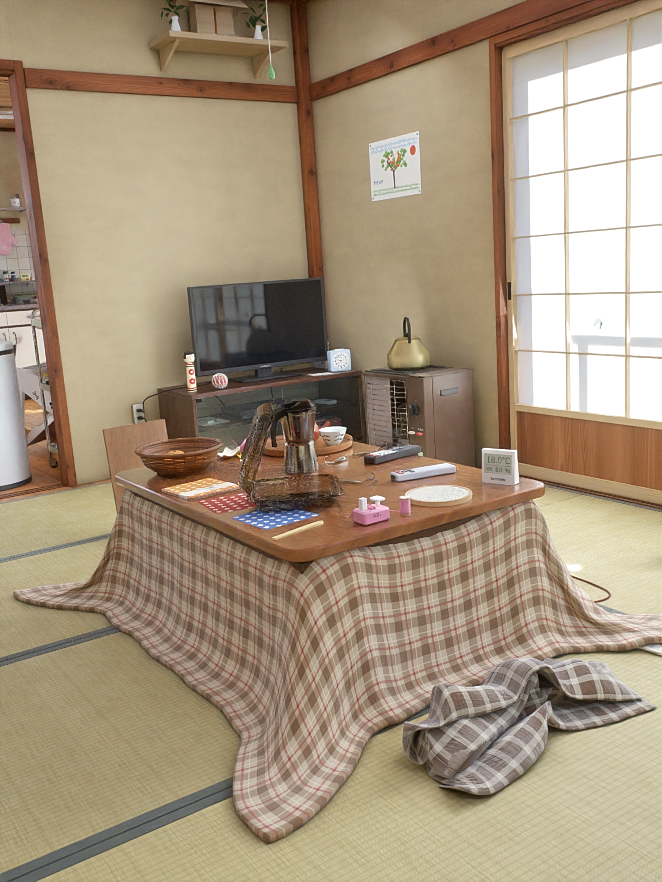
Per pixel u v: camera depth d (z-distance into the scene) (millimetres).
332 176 4603
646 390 3285
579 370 3531
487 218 3732
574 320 3511
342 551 1842
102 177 4146
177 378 4483
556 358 3620
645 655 2100
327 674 1805
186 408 4108
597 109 3266
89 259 4160
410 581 1977
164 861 1478
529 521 2150
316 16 4495
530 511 2150
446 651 2036
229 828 1552
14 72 3876
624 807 1540
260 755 1745
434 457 3797
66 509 3817
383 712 1855
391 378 3881
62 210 4064
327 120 4560
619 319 3333
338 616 1844
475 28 3600
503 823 1517
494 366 3840
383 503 2098
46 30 3930
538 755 1686
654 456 3285
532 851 1442
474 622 2084
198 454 2492
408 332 3895
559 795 1584
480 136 3690
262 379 4373
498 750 1688
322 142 4628
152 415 4434
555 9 3263
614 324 3356
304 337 4546
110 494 4032
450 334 4042
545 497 3503
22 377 4978
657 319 3198
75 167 4072
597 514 3234
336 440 2756
